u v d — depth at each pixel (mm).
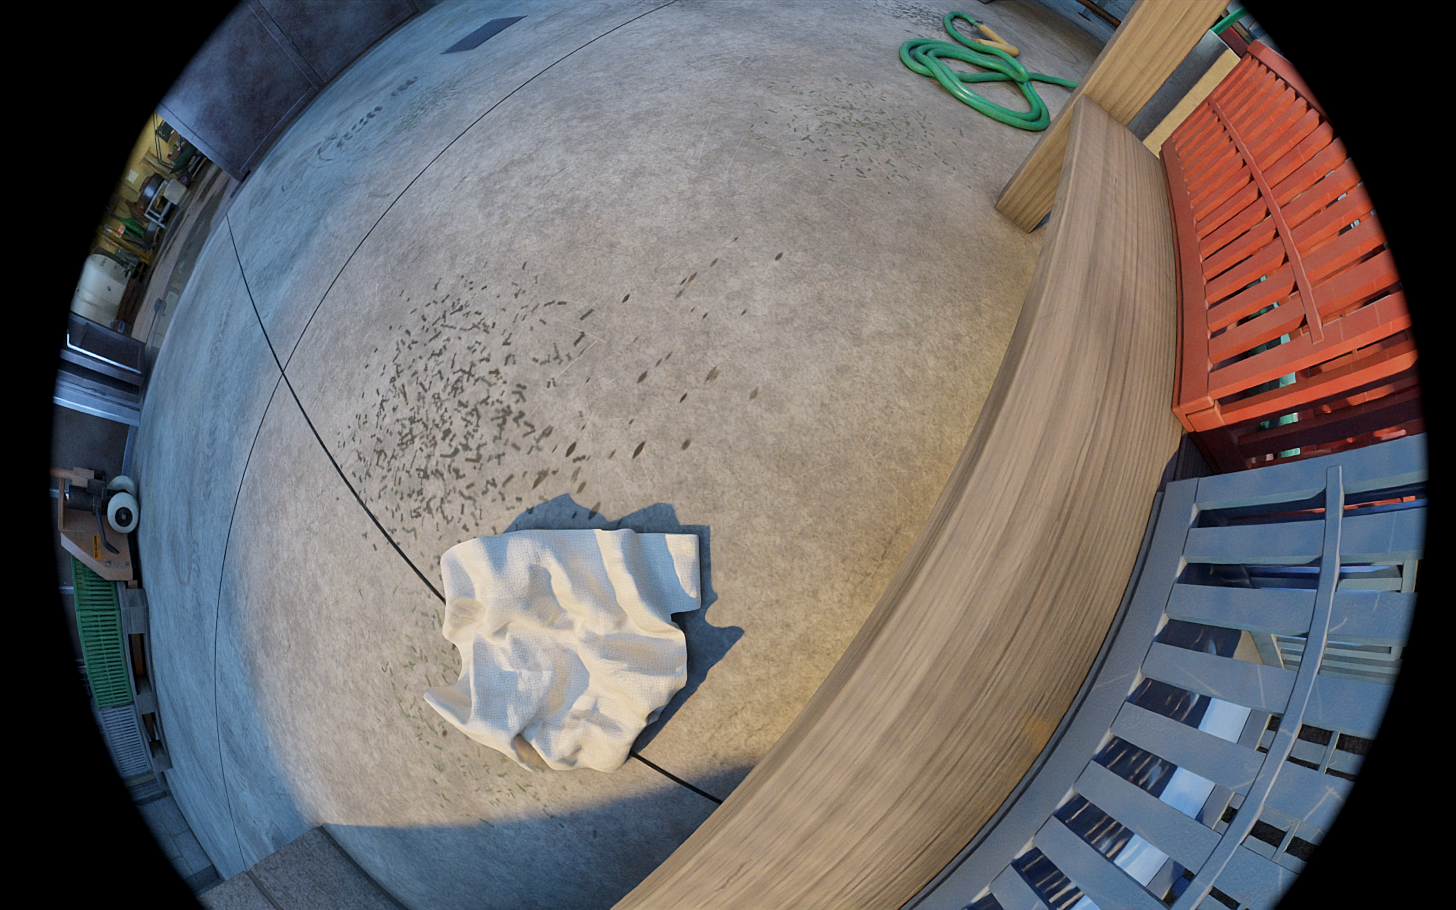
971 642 123
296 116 549
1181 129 125
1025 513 129
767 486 351
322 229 409
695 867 111
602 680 290
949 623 124
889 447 355
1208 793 93
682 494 350
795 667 331
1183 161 129
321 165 447
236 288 408
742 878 110
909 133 412
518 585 286
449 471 351
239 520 340
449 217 395
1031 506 129
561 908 283
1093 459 132
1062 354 138
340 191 422
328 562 337
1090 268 145
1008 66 422
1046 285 143
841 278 377
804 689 328
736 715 325
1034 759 116
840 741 119
